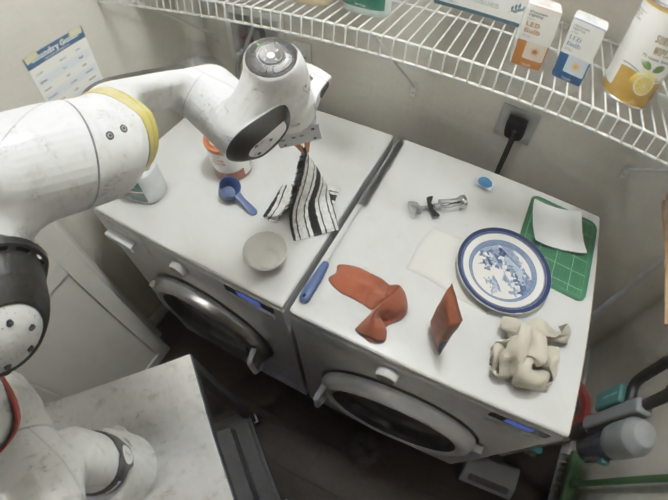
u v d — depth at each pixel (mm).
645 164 968
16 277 240
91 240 1274
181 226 989
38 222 281
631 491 986
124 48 1074
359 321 857
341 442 1574
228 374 1722
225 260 935
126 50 1085
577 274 940
